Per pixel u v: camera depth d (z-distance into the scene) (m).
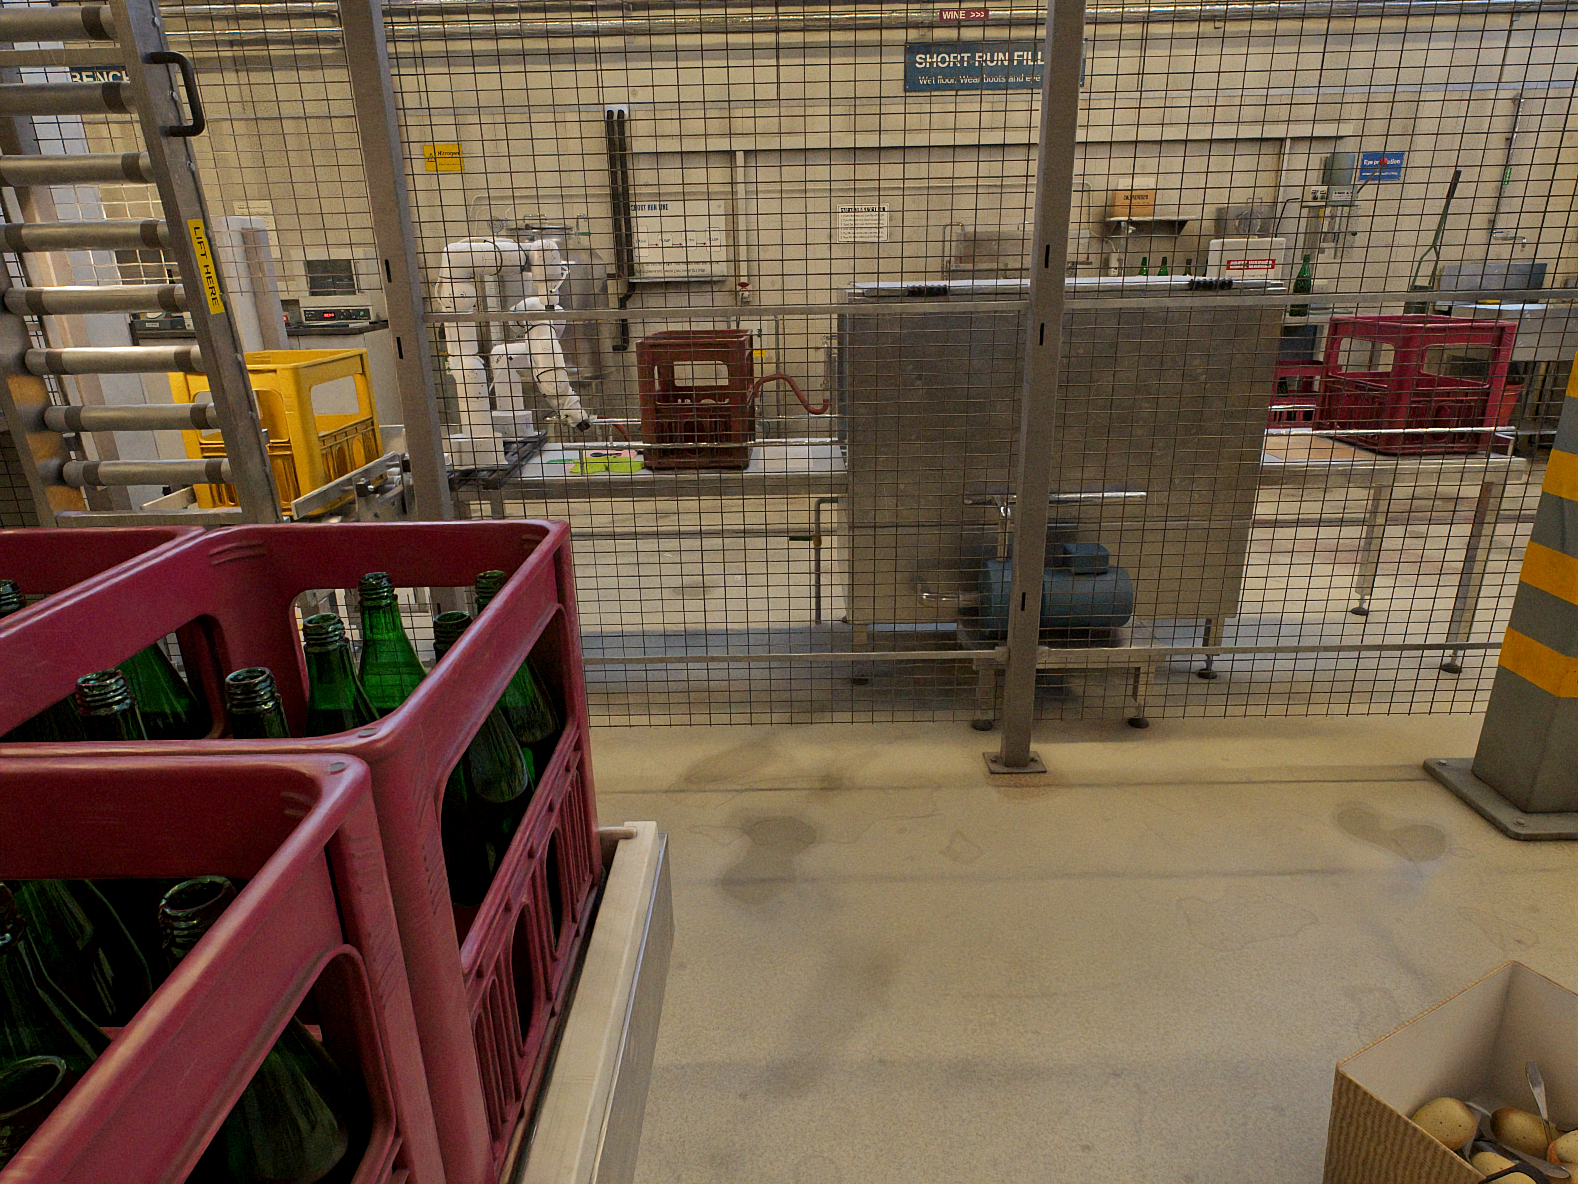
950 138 5.295
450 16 5.154
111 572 0.684
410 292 1.973
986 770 2.339
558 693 0.834
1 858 0.428
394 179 1.901
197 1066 0.302
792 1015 1.597
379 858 0.419
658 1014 0.903
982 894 1.888
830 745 2.475
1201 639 3.091
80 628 0.630
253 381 2.138
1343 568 3.737
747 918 1.834
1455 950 1.710
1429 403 2.618
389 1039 0.426
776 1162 1.339
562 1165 0.587
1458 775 2.229
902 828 2.110
